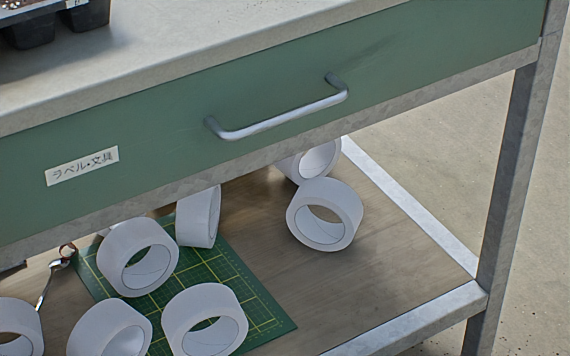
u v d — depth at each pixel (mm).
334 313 1511
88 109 928
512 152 1383
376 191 1712
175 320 1376
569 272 1860
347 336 1479
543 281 1842
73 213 988
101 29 970
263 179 1729
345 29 1046
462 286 1555
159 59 935
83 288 1538
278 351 1456
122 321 1352
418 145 2121
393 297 1536
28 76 911
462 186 2029
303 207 1612
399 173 2054
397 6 1068
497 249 1489
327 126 1134
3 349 1429
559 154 2108
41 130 912
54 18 933
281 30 988
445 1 1104
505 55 1215
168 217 1652
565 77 2311
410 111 2207
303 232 1599
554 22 1250
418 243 1622
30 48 938
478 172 2061
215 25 978
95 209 1001
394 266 1584
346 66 1078
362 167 1757
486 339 1624
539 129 1366
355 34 1058
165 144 1002
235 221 1652
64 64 926
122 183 1001
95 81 908
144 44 952
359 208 1573
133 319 1368
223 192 1703
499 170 1421
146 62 931
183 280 1550
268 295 1530
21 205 948
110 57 936
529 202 1997
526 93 1317
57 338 1466
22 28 918
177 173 1033
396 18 1078
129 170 996
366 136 2140
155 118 976
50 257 1585
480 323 1596
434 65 1154
